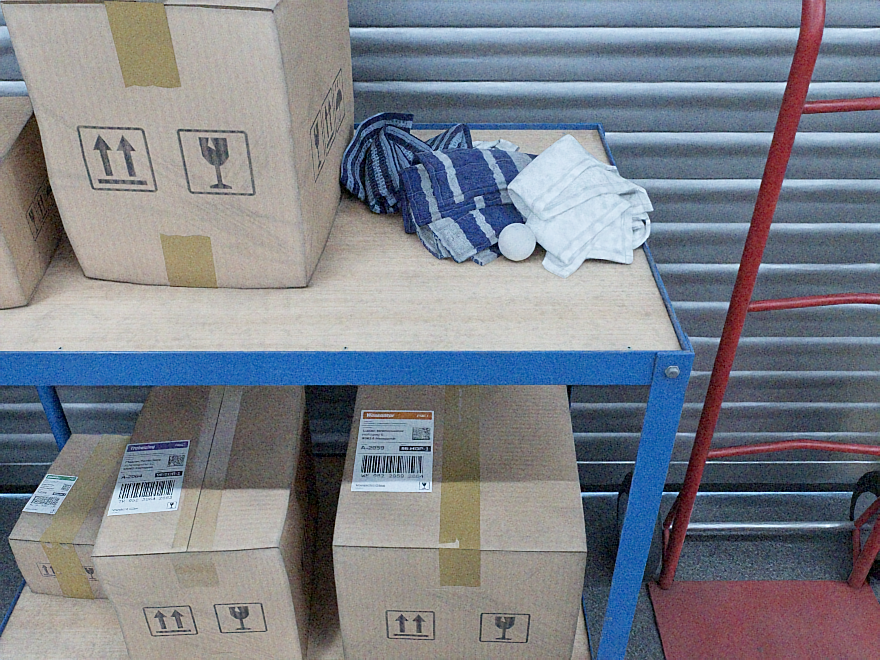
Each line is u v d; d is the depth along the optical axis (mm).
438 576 992
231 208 760
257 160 730
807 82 951
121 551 994
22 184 793
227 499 1060
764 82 1207
